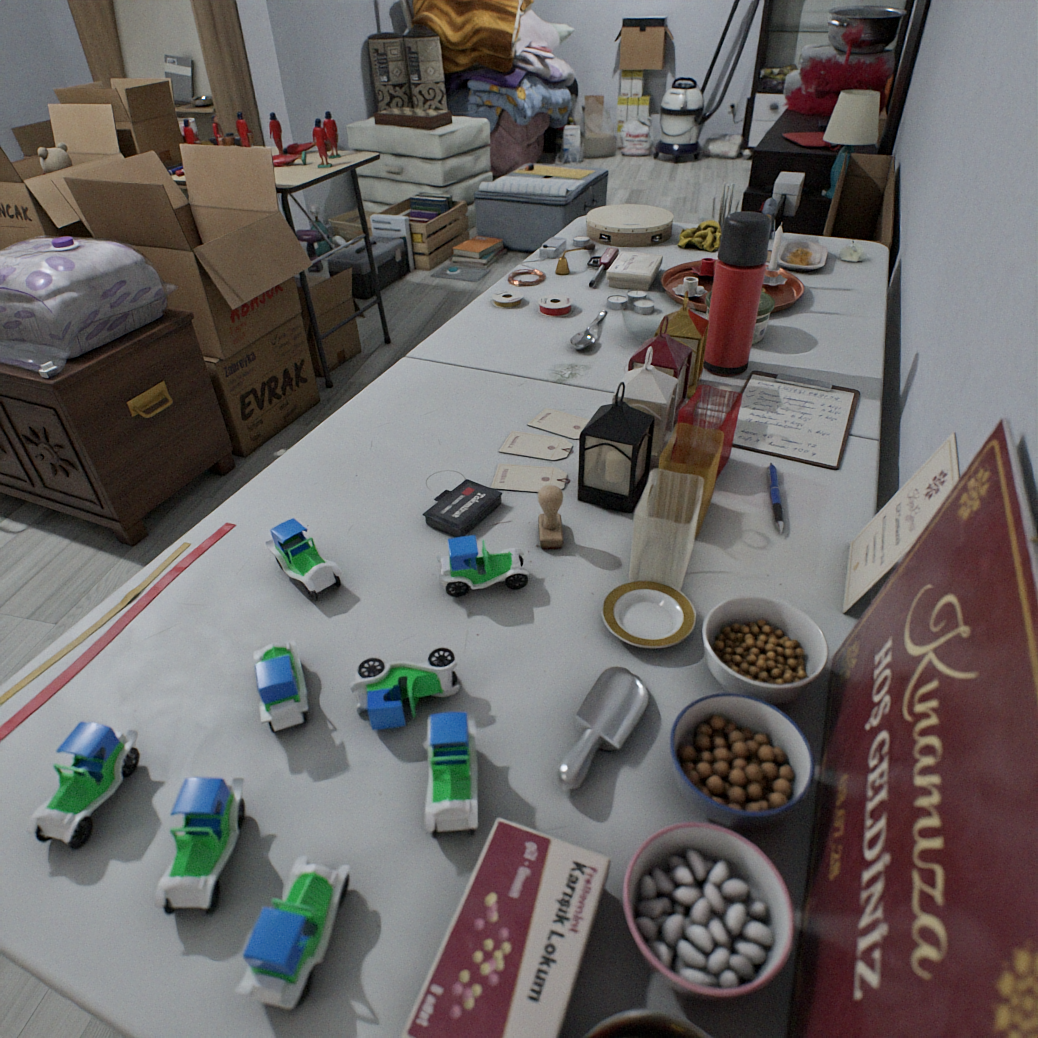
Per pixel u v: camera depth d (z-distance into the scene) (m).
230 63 3.417
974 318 0.691
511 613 0.704
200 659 0.667
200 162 2.202
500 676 0.642
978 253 0.744
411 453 0.940
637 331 1.228
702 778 0.522
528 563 0.762
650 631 0.674
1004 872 0.279
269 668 0.583
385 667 0.654
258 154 2.114
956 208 0.958
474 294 3.398
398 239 3.538
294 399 2.460
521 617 0.700
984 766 0.325
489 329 1.252
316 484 0.890
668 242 1.612
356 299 3.393
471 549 0.696
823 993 0.392
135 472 1.905
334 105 4.048
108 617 0.714
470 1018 0.402
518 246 3.842
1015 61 0.774
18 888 0.500
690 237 1.592
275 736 0.598
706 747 0.541
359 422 1.009
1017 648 0.337
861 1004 0.346
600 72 5.779
